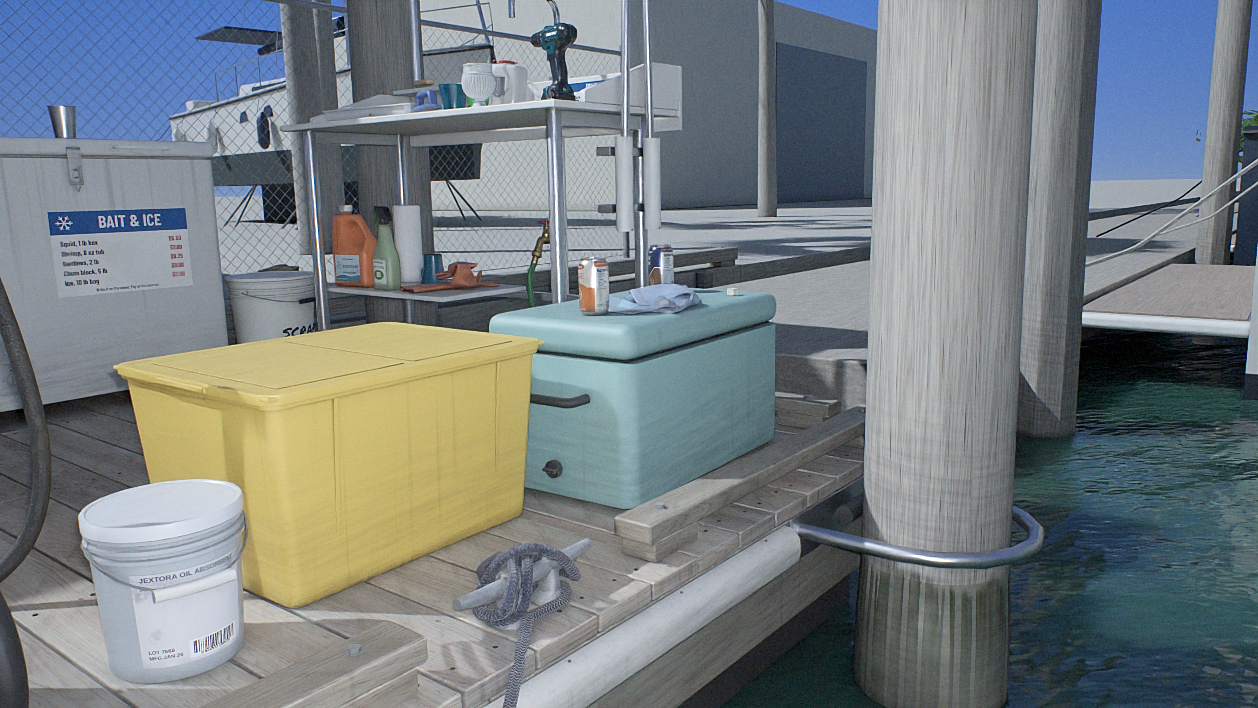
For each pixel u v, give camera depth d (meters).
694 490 1.835
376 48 3.760
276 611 1.517
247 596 1.575
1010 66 1.748
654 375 1.931
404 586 1.603
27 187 2.733
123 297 2.976
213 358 1.736
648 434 1.931
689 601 1.640
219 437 1.532
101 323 2.930
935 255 1.811
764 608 1.928
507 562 1.464
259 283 3.295
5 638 1.056
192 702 1.250
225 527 1.328
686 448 2.063
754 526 1.862
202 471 1.596
